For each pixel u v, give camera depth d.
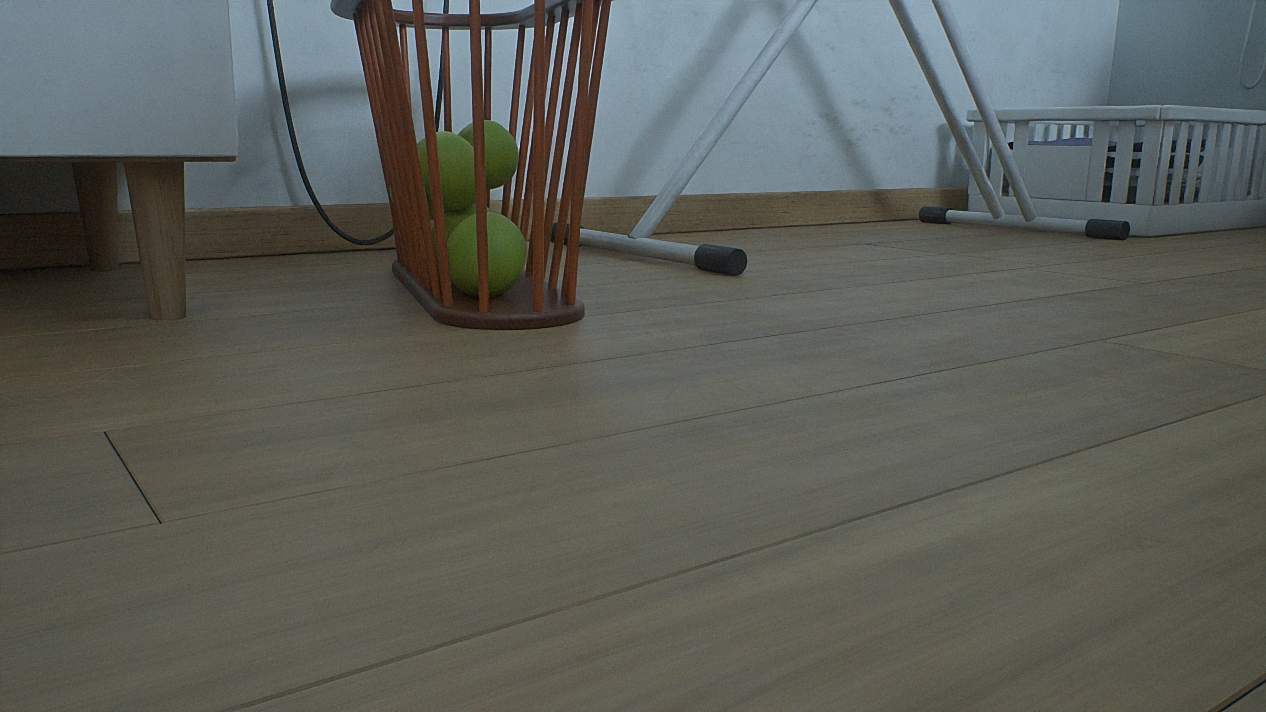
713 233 1.506
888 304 0.867
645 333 0.724
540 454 0.444
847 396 0.552
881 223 1.730
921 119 1.790
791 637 0.283
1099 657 0.274
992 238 1.481
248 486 0.399
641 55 1.415
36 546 0.339
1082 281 1.028
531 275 0.926
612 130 1.410
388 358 0.632
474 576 0.320
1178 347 0.698
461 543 0.346
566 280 0.808
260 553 0.335
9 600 0.300
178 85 0.685
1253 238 1.534
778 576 0.323
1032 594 0.312
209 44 0.691
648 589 0.312
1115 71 2.108
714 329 0.742
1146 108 1.490
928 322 0.782
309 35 1.145
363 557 0.333
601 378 0.586
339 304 0.832
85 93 0.653
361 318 0.769
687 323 0.765
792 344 0.691
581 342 0.689
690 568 0.329
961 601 0.307
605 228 1.420
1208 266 1.169
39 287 0.903
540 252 0.729
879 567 0.331
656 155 1.463
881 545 0.349
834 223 1.693
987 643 0.281
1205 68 1.961
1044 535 0.359
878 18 1.679
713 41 1.485
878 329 0.750
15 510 0.371
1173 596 0.312
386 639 0.279
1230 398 0.558
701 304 0.854
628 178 1.442
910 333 0.736
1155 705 0.251
